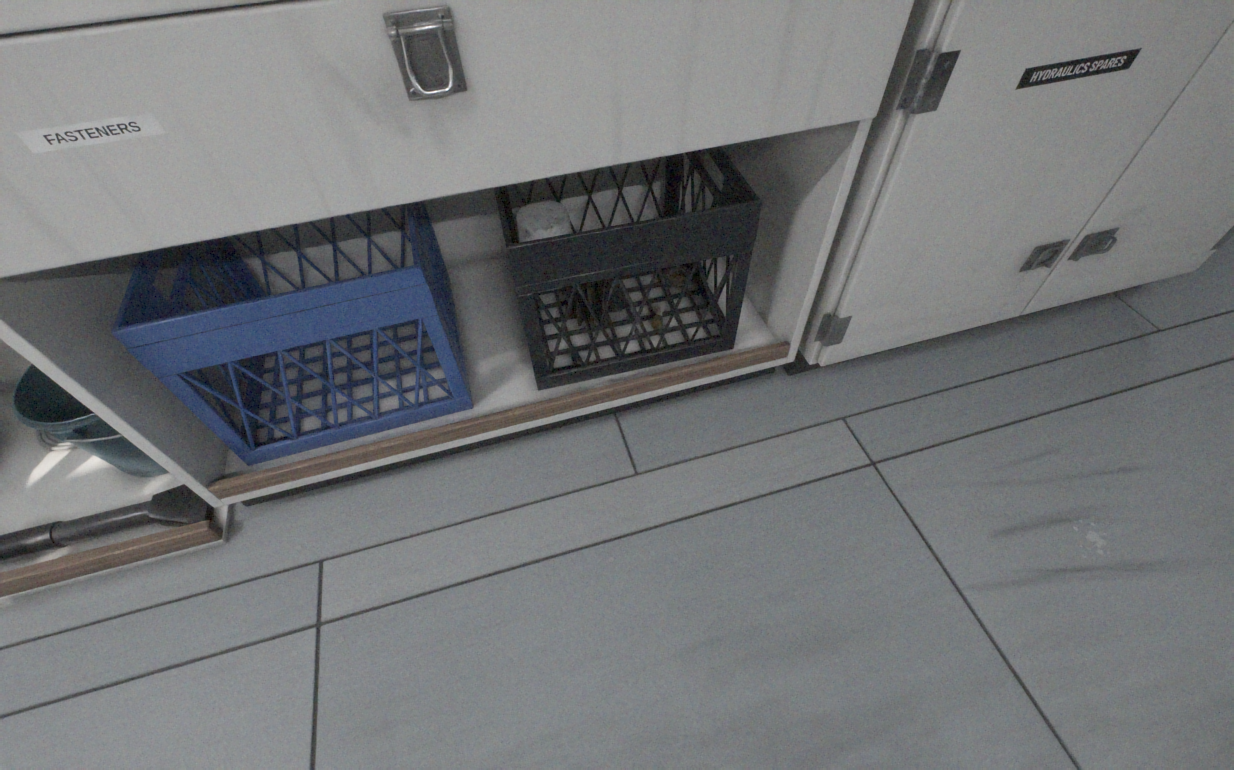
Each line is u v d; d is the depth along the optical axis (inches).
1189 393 38.15
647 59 19.40
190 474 29.13
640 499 34.36
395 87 17.85
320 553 32.77
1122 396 38.15
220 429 29.74
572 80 19.22
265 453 32.07
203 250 35.95
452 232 41.16
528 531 33.27
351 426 32.59
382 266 41.61
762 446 36.49
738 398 38.97
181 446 28.95
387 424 33.33
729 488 34.66
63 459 36.84
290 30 16.02
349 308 26.59
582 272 29.04
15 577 30.37
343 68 17.07
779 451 36.22
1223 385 38.48
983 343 41.50
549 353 36.87
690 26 19.00
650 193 43.48
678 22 18.79
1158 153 29.88
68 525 32.25
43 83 15.35
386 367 36.93
